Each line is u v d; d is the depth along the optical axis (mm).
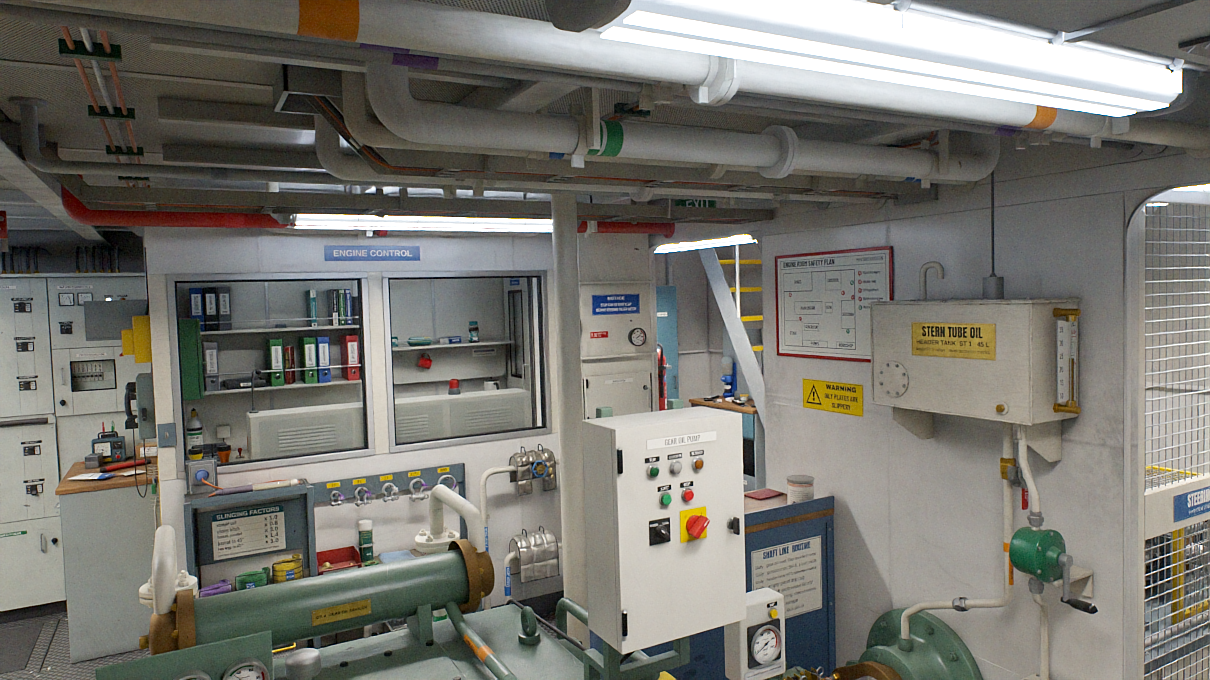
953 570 2740
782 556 3039
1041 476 2441
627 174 2133
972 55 1108
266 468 3567
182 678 1356
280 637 1973
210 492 3421
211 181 3094
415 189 3488
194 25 998
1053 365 2253
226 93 1909
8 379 4313
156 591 1883
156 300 3337
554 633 4020
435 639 2162
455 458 4000
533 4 1390
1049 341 2240
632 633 1573
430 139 1479
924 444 2822
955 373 2421
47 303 4392
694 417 1660
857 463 3108
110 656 3908
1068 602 2175
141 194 2303
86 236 4349
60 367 4425
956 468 2709
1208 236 3776
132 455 4626
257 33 1034
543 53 1083
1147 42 1037
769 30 944
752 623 1974
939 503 2778
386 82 1418
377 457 3808
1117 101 1337
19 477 4349
